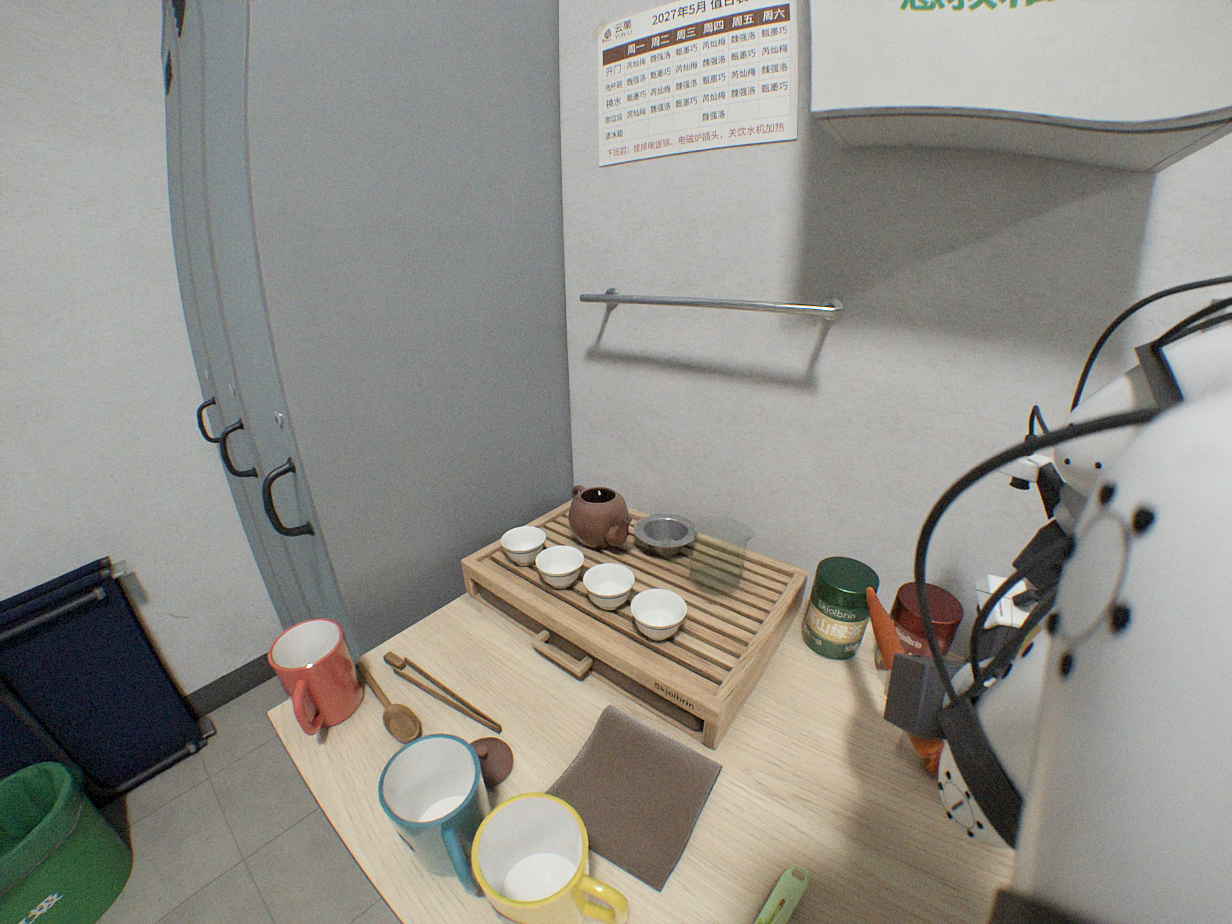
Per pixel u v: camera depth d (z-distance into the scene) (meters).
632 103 0.569
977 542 0.483
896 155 0.414
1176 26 0.181
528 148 0.616
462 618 0.604
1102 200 0.304
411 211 0.511
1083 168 0.304
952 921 0.255
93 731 0.793
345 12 0.366
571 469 0.872
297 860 0.817
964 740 0.182
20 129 0.574
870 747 0.416
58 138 0.607
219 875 0.741
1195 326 0.168
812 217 0.490
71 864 0.591
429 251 0.545
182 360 0.960
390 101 0.448
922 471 0.502
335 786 0.376
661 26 0.504
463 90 0.512
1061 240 0.344
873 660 0.522
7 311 0.619
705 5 0.461
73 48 0.592
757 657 0.462
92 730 0.791
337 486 0.523
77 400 0.773
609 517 0.630
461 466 0.667
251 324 0.478
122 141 0.688
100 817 0.677
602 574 0.567
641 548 0.669
